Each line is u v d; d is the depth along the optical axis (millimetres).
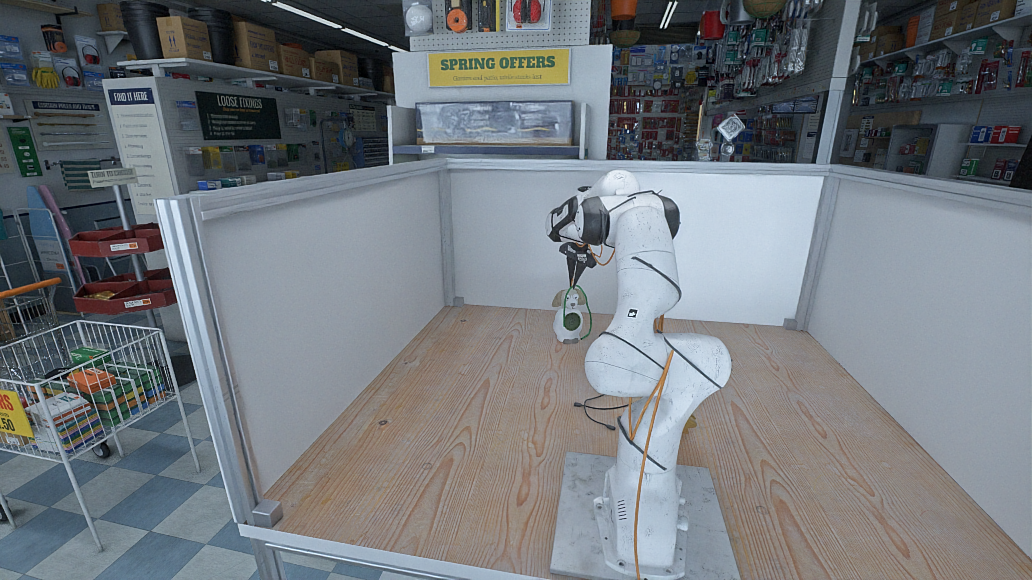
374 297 1424
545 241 1939
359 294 1333
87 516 1826
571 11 2108
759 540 872
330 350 1204
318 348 1150
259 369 950
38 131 4263
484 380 1450
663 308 813
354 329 1317
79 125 4604
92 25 4633
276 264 981
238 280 879
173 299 2970
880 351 1329
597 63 2155
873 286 1385
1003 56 4050
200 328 766
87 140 4690
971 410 984
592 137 2263
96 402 1918
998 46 4218
